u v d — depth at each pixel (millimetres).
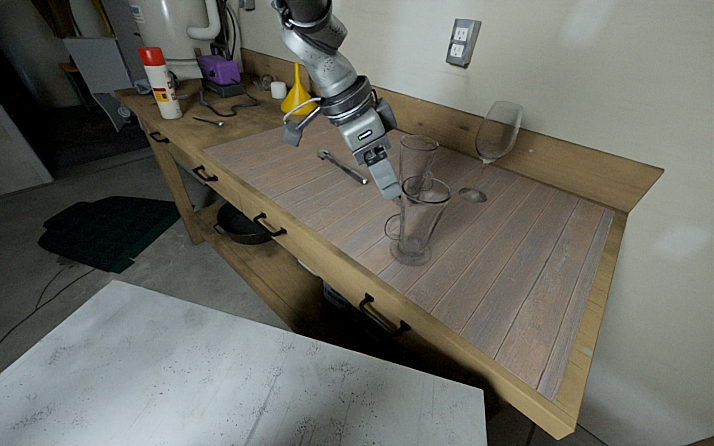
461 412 323
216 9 1383
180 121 1011
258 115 1099
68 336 366
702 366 773
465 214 671
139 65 2054
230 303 1476
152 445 286
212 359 354
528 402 373
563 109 733
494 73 802
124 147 2731
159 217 1948
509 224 650
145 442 287
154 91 962
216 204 1760
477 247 584
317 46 292
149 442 287
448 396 336
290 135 376
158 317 393
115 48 2583
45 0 2930
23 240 1736
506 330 441
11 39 2931
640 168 662
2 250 1667
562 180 779
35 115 2978
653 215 705
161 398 318
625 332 868
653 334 819
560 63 698
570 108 722
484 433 309
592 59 657
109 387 324
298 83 1114
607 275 545
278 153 860
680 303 745
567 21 657
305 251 746
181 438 291
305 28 256
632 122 658
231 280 1590
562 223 664
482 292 496
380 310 619
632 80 629
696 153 612
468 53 794
